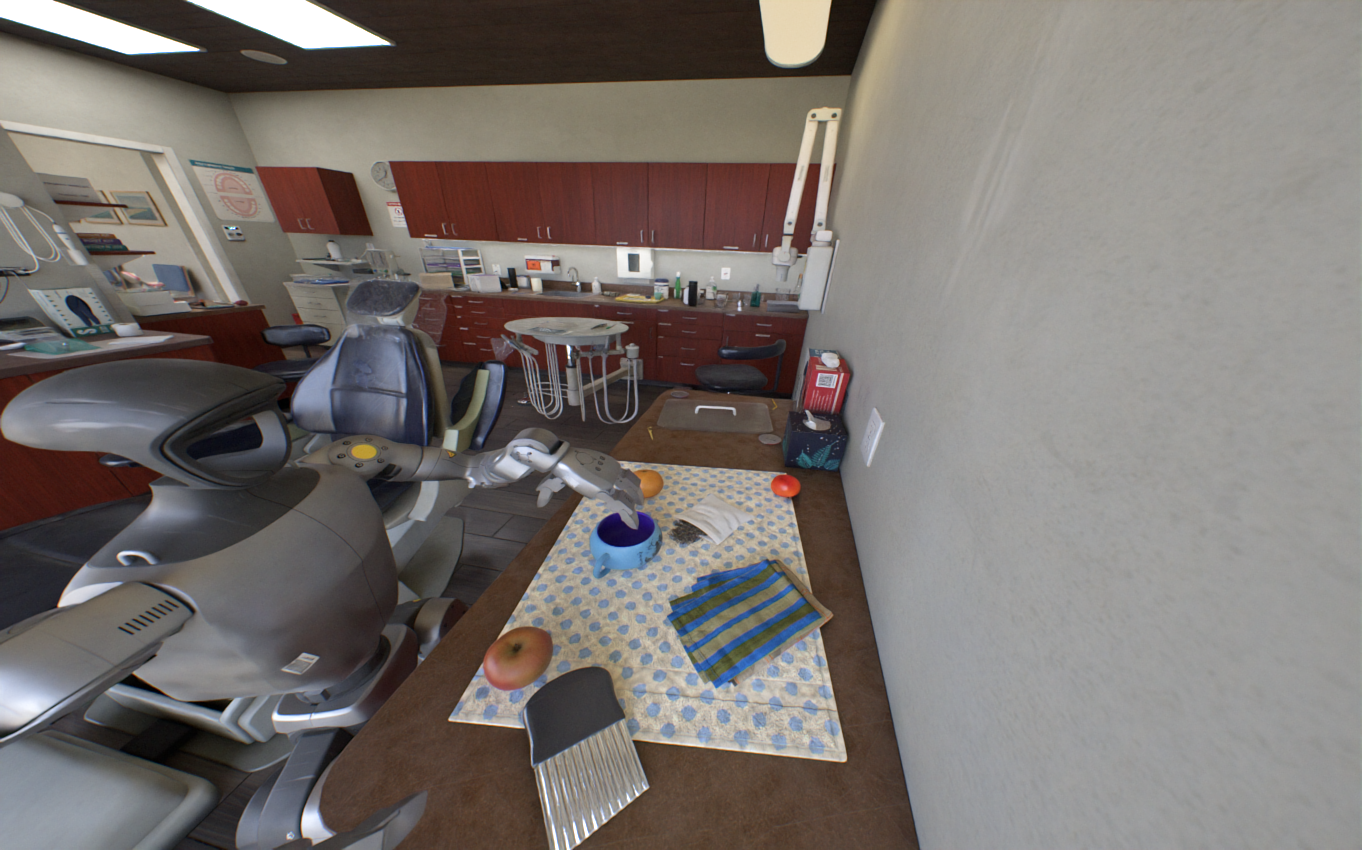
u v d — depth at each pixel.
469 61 2.577
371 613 0.484
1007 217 0.365
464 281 3.701
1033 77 0.361
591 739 0.392
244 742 0.933
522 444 0.522
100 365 0.303
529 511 1.789
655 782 0.371
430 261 3.787
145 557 0.316
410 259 3.817
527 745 0.394
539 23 2.086
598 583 0.579
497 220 3.140
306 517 0.405
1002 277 0.357
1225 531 0.160
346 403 1.291
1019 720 0.251
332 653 0.430
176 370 0.313
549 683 0.421
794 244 2.816
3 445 1.350
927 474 0.444
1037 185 0.327
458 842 0.329
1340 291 0.138
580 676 0.430
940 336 0.471
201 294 4.544
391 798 0.353
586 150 3.069
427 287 3.300
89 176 4.054
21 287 1.654
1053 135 0.316
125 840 0.733
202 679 0.366
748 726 0.414
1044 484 0.263
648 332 3.103
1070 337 0.262
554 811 0.345
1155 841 0.166
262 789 0.453
